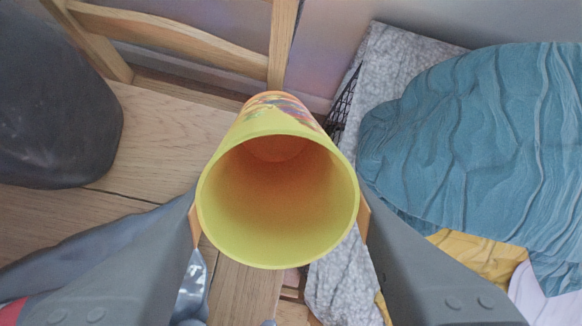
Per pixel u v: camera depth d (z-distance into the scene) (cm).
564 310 55.5
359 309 55.6
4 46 23.7
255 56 53.4
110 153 42.4
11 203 42.2
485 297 9.6
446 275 10.5
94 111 36.2
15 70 24.7
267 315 44.1
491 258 53.8
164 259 11.2
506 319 9.1
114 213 43.6
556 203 44.7
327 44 82.8
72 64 30.8
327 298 55.0
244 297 44.1
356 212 15.7
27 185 32.6
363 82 63.5
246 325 43.6
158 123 46.2
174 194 45.0
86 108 34.6
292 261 17.0
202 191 14.6
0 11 23.6
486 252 52.1
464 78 48.6
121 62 70.1
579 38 62.5
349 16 70.6
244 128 14.9
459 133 46.9
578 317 55.1
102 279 10.0
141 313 9.3
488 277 56.8
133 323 8.9
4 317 31.1
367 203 14.9
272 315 44.2
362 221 15.3
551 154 43.5
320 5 69.3
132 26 51.3
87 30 56.4
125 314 8.9
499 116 44.8
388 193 52.5
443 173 48.4
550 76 44.6
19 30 25.1
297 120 15.7
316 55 89.2
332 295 55.1
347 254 57.8
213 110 47.5
